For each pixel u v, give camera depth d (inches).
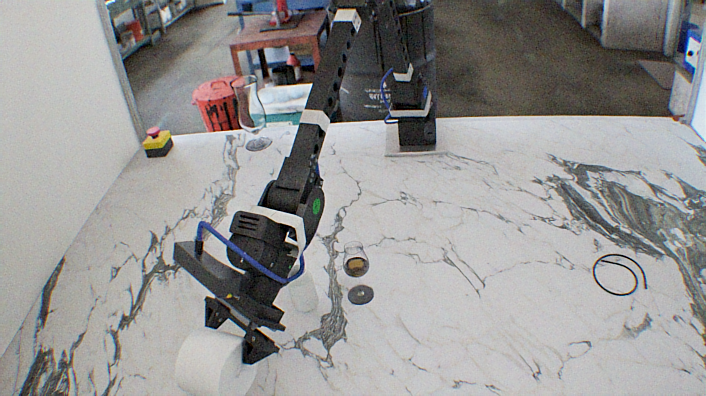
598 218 37.43
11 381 28.66
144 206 45.74
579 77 137.94
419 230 38.85
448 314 31.74
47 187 38.54
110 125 49.48
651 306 29.35
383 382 28.05
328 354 30.14
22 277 34.28
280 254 24.92
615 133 47.74
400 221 39.99
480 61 152.33
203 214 43.59
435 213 40.33
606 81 134.82
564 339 28.68
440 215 40.06
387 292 33.95
